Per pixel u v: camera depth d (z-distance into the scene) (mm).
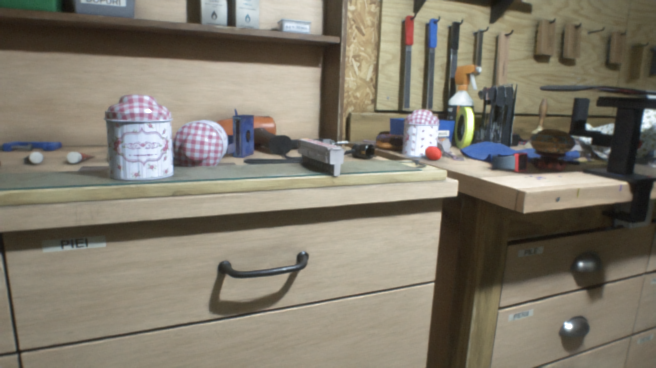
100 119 1018
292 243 673
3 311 528
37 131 970
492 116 1256
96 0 873
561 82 1635
